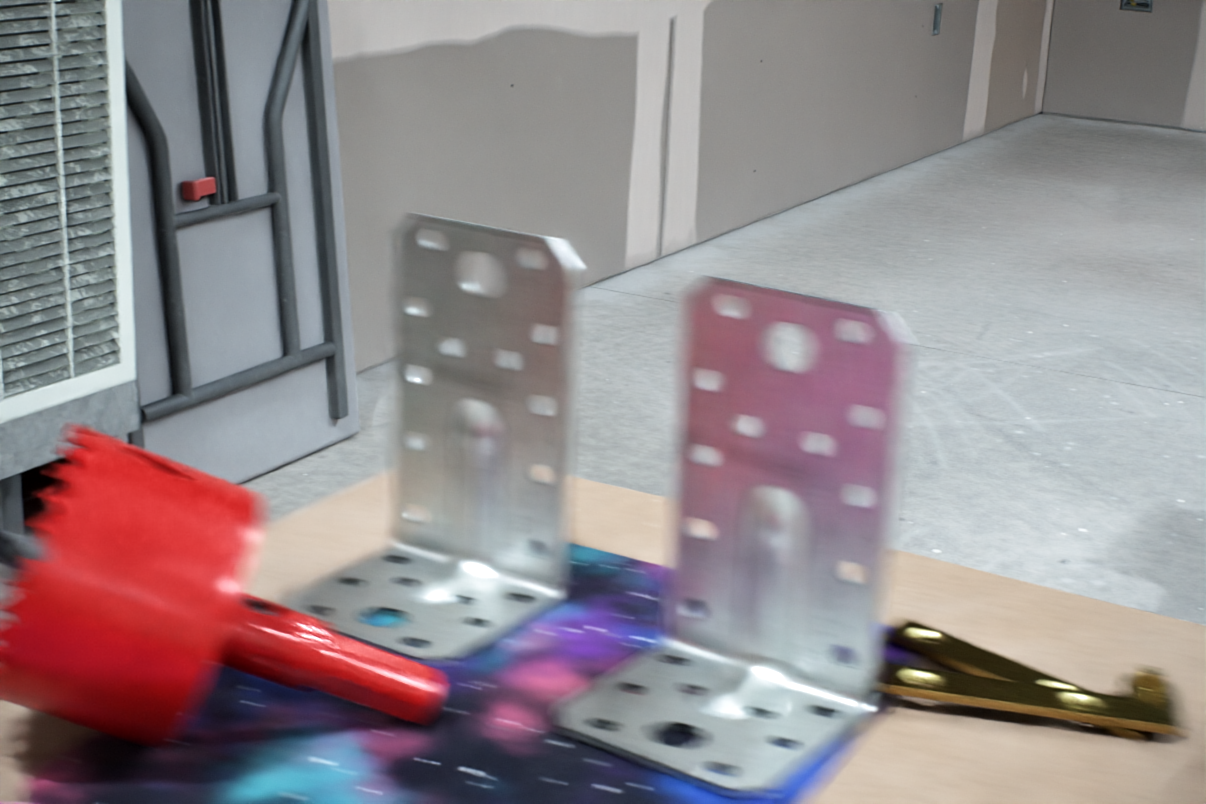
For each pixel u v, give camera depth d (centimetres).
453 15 337.7
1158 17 671.8
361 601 42.8
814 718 38.1
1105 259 457.3
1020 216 506.4
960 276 432.4
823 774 36.5
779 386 38.0
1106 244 474.9
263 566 45.6
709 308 38.6
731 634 40.2
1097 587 252.6
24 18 211.3
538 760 36.3
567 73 378.6
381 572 44.5
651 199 423.2
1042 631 43.8
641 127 412.1
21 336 217.5
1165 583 255.0
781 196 491.5
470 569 44.4
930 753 37.7
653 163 420.6
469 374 43.5
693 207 444.2
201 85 257.7
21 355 218.7
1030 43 672.2
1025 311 402.2
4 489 249.7
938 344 372.4
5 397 217.5
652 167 420.6
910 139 575.0
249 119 268.7
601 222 404.0
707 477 39.6
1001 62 644.9
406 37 326.0
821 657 38.9
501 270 42.2
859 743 38.0
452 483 44.6
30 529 256.5
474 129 351.4
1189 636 43.9
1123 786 36.7
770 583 39.0
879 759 37.3
